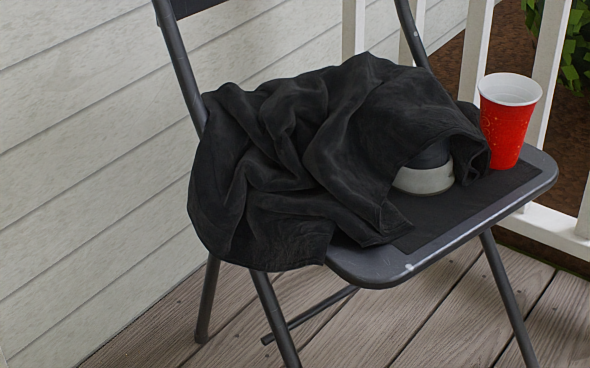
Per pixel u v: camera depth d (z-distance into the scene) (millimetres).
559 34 1150
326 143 883
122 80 1157
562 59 1734
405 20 1119
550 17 1144
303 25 1504
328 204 864
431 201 917
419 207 908
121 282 1323
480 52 1253
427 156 897
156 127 1257
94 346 1324
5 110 1001
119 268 1306
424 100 921
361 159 927
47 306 1194
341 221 850
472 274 1459
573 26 1496
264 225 908
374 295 1420
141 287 1375
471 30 1242
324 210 859
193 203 926
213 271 1151
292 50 1503
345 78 944
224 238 931
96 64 1103
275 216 900
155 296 1419
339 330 1350
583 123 1734
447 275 1459
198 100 933
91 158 1161
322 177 870
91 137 1146
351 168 912
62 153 1109
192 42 1256
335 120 887
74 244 1196
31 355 1203
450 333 1338
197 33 1258
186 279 1468
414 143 877
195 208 925
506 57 2012
